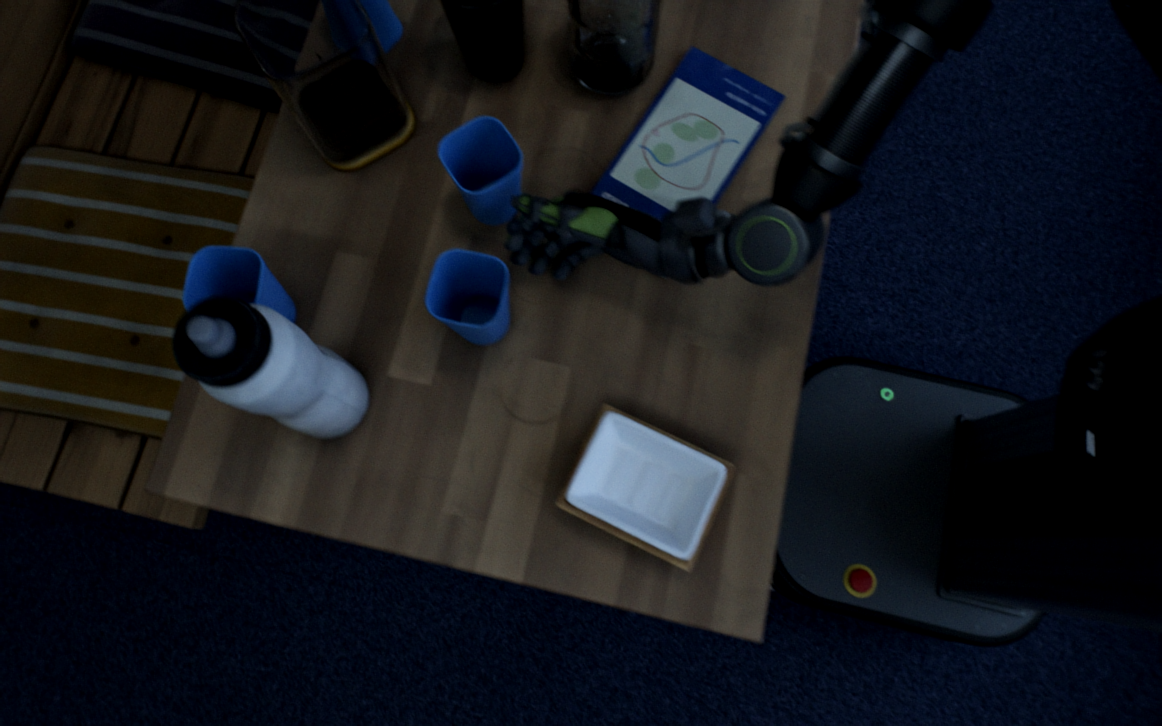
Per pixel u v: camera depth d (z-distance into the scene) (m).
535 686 1.331
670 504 0.655
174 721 1.330
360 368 0.717
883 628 1.341
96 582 1.392
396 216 0.755
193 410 0.711
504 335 0.722
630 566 0.667
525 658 1.343
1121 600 0.754
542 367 0.713
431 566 1.385
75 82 1.136
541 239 0.704
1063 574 0.851
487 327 0.629
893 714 1.306
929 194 1.544
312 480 0.692
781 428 0.694
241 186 1.046
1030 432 0.987
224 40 1.089
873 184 1.552
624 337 0.719
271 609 1.373
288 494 0.690
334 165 0.760
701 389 0.705
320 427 0.645
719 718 1.311
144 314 0.991
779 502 0.678
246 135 1.107
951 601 1.118
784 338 0.715
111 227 1.019
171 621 1.372
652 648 1.342
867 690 1.317
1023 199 1.536
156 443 0.998
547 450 0.694
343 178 0.767
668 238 0.607
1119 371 0.543
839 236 1.526
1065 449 0.589
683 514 0.651
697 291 0.728
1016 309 1.480
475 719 1.320
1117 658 1.321
